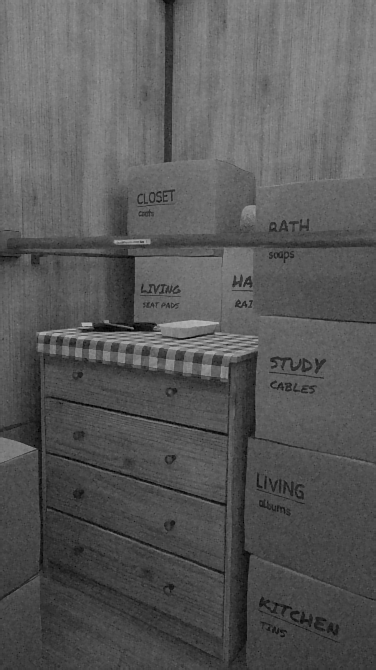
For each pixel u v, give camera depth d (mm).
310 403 1335
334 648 1361
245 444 1499
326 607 1362
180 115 2425
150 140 2376
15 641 1326
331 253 1269
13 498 1278
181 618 1597
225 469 1457
